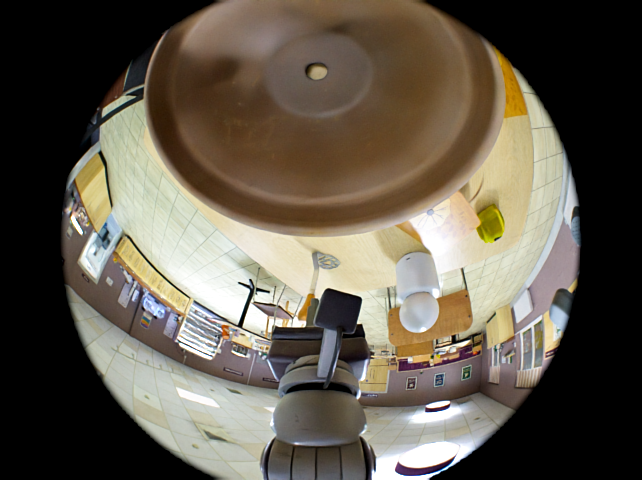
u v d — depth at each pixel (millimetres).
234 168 153
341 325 90
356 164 153
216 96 114
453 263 328
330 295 97
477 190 191
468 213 188
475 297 1897
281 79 134
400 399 4789
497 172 152
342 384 103
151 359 2286
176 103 83
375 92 129
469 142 71
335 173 159
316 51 103
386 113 132
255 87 134
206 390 2893
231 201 146
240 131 151
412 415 2978
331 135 167
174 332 4462
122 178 1155
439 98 79
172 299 4309
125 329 2272
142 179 1175
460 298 595
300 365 116
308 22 63
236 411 2392
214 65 81
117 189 1345
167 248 2343
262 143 164
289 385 98
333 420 61
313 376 99
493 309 2305
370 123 146
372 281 428
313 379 96
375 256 353
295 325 3948
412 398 4496
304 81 136
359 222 130
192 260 2379
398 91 110
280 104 159
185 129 109
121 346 1282
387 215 120
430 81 76
